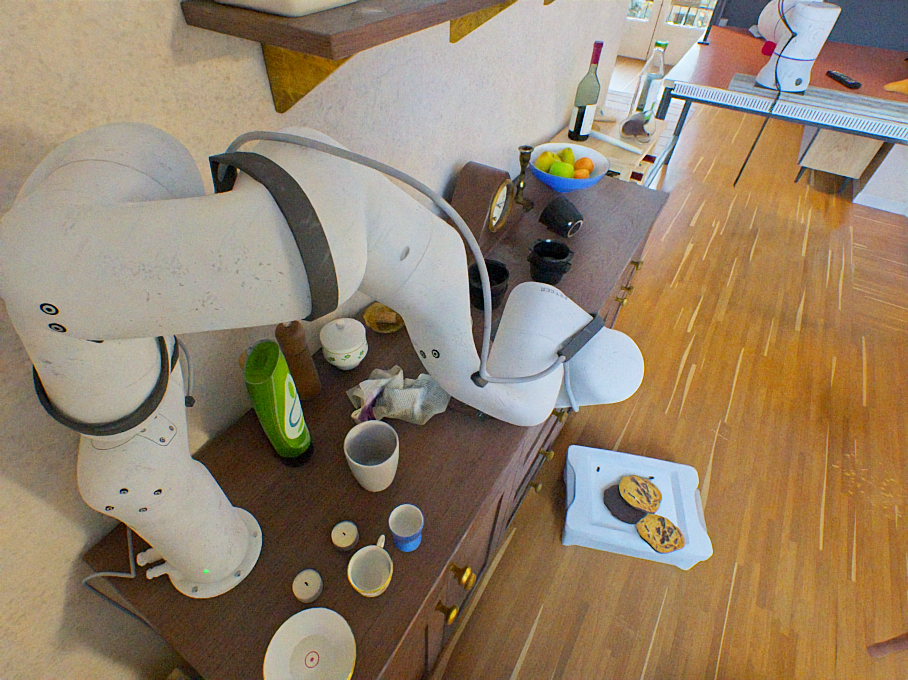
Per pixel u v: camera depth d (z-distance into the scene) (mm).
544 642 1347
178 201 237
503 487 958
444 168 1144
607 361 452
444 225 370
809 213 3104
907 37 2572
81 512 663
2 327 494
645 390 2009
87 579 655
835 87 2136
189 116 572
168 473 468
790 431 1882
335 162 294
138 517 486
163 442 474
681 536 1416
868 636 1381
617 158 1582
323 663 584
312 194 252
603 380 448
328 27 454
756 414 1937
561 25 1397
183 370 716
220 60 577
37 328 328
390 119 897
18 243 227
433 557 687
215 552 604
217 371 776
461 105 1096
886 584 1484
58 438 592
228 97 605
